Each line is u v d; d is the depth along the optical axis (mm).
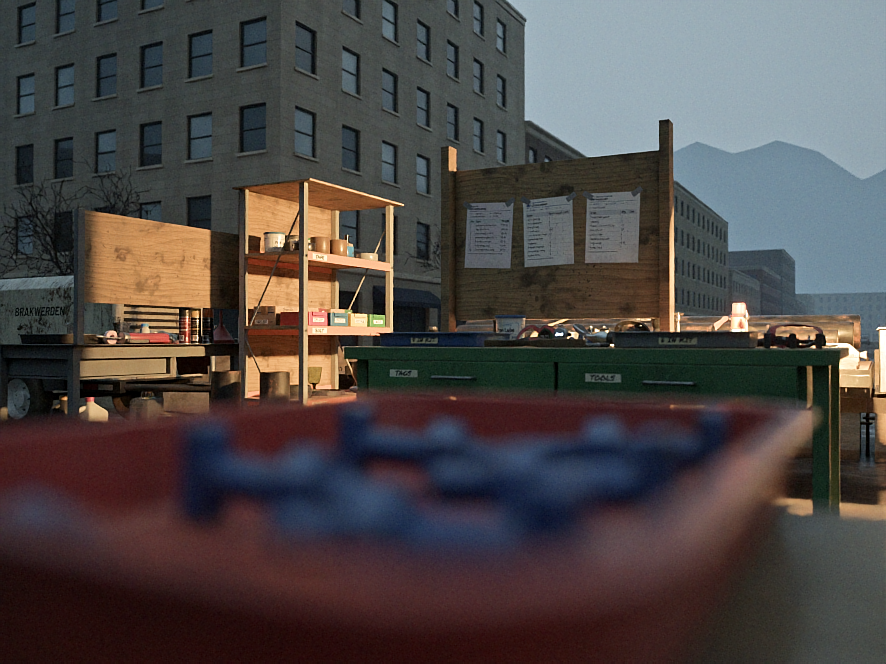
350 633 130
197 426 352
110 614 155
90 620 158
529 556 215
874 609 260
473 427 536
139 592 150
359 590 120
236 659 141
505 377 2639
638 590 130
